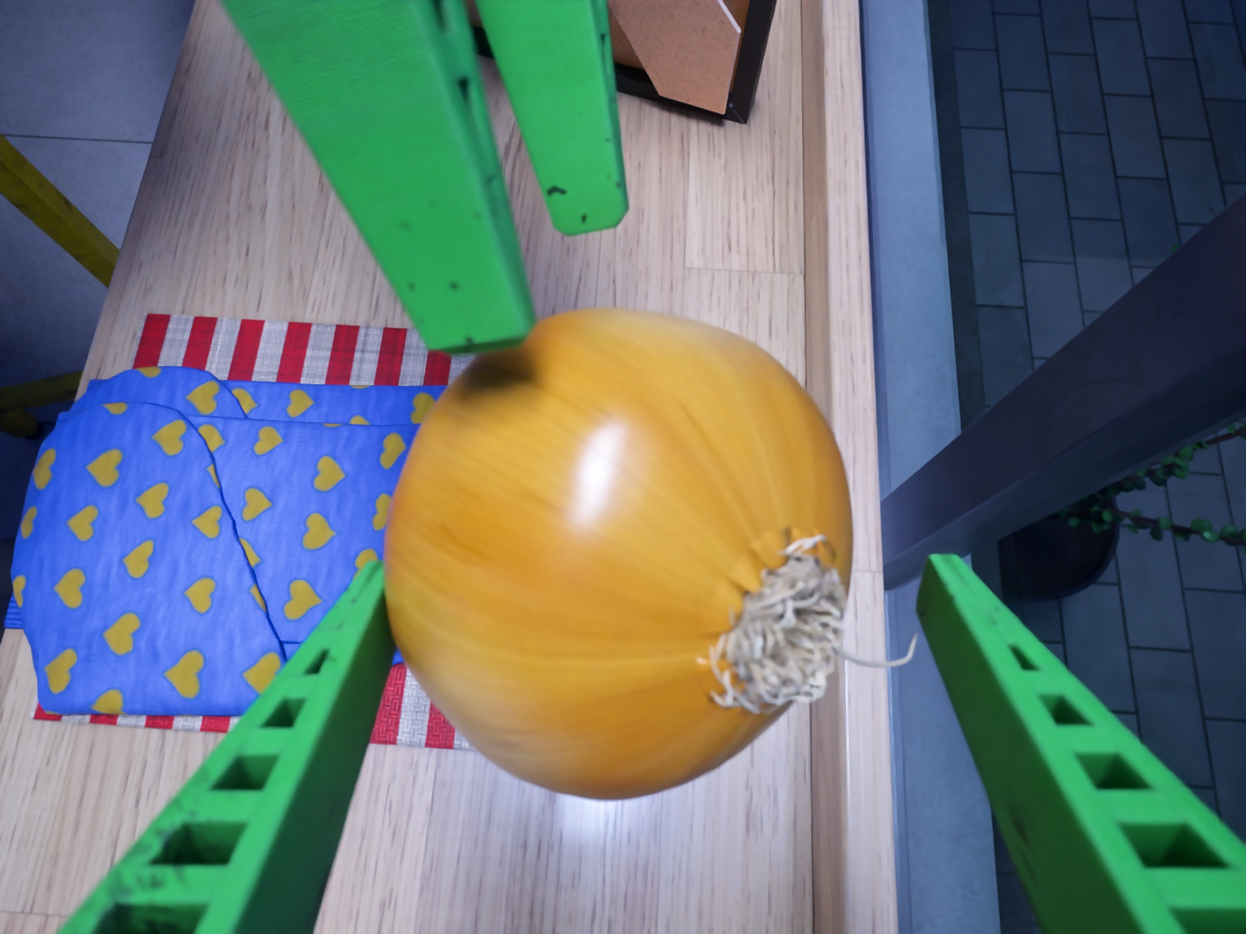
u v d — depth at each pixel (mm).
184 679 311
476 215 73
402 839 306
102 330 378
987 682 97
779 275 385
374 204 74
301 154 409
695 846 305
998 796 95
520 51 111
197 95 422
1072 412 351
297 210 398
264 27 65
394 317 378
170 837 79
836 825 273
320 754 90
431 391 357
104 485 341
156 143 412
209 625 317
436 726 318
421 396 357
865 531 298
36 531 338
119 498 340
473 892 301
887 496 592
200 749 317
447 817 309
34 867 305
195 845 83
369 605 110
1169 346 290
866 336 324
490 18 110
